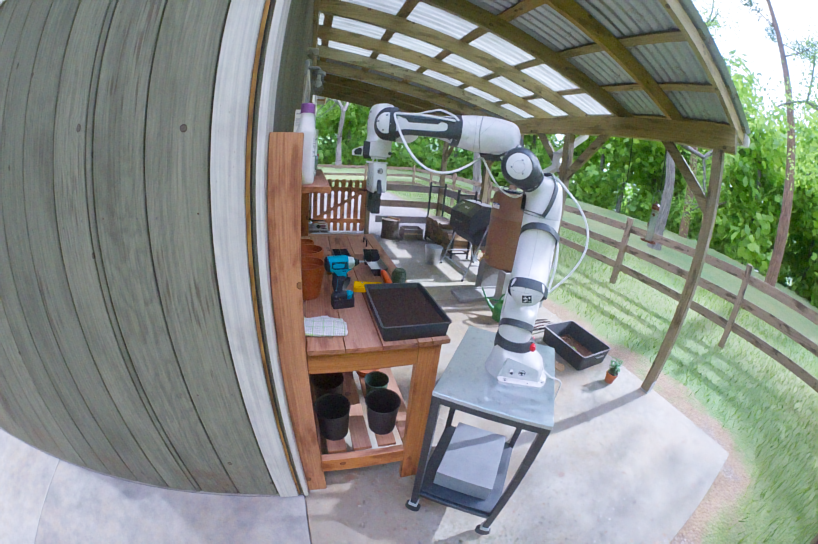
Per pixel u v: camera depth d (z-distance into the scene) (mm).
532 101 3030
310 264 1248
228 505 939
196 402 796
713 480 937
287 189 709
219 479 945
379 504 1141
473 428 1296
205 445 864
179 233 626
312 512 1038
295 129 852
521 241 820
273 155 667
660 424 1560
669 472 1142
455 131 759
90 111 397
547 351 1095
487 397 839
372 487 1229
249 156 631
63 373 551
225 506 928
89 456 670
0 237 294
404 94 4186
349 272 1505
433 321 1042
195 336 729
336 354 926
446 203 11402
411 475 1324
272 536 867
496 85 2841
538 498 1176
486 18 1501
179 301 681
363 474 1297
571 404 1869
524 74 2301
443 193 5968
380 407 1371
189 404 789
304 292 1153
